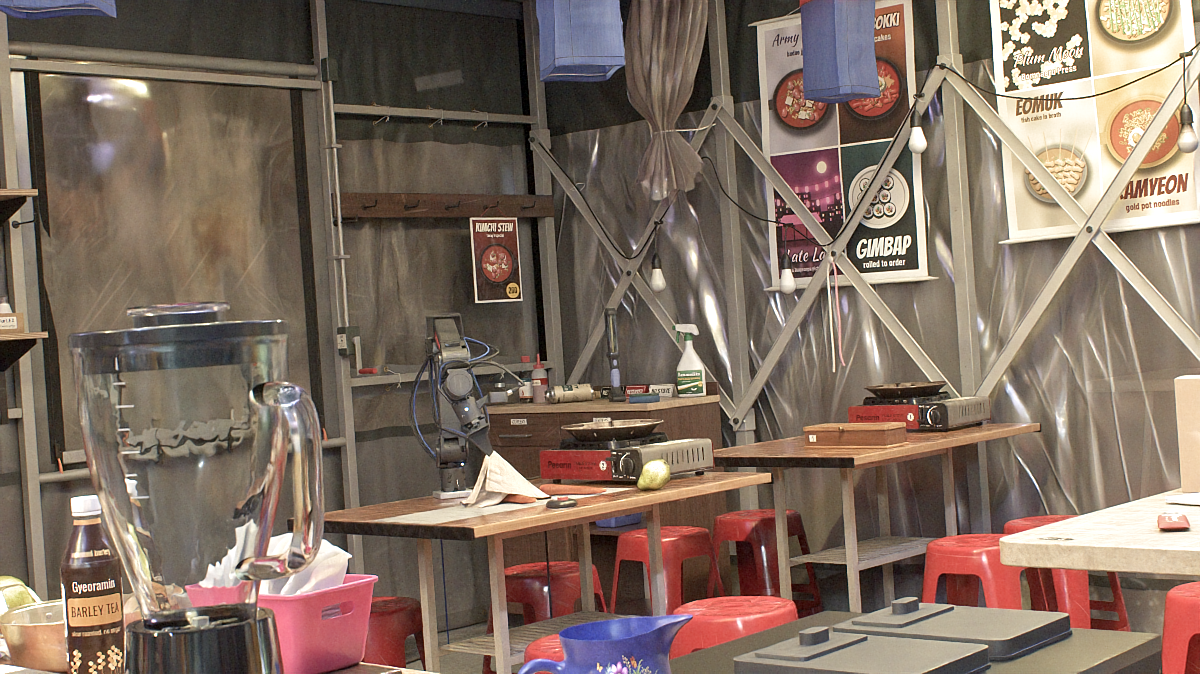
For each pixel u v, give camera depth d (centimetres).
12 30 528.9
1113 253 518.0
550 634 412.8
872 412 540.8
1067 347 691.8
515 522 364.9
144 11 562.3
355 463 609.8
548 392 638.1
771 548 564.6
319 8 607.1
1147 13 513.1
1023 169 543.8
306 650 162.7
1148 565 258.8
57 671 220.6
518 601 471.0
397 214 627.0
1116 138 522.2
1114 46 520.6
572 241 921.0
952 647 228.7
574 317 919.4
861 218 579.2
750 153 611.9
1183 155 507.4
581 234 922.3
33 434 519.0
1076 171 531.5
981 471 555.3
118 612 199.8
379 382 620.2
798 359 647.1
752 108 655.9
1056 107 535.0
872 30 508.3
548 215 685.2
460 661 591.7
